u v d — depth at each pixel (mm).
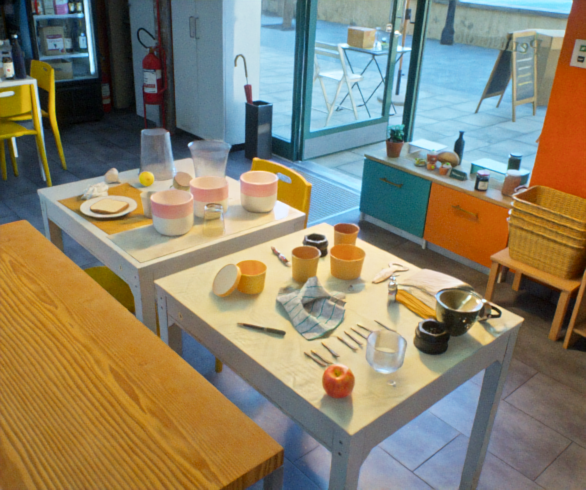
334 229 2047
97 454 877
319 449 2204
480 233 3361
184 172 2418
